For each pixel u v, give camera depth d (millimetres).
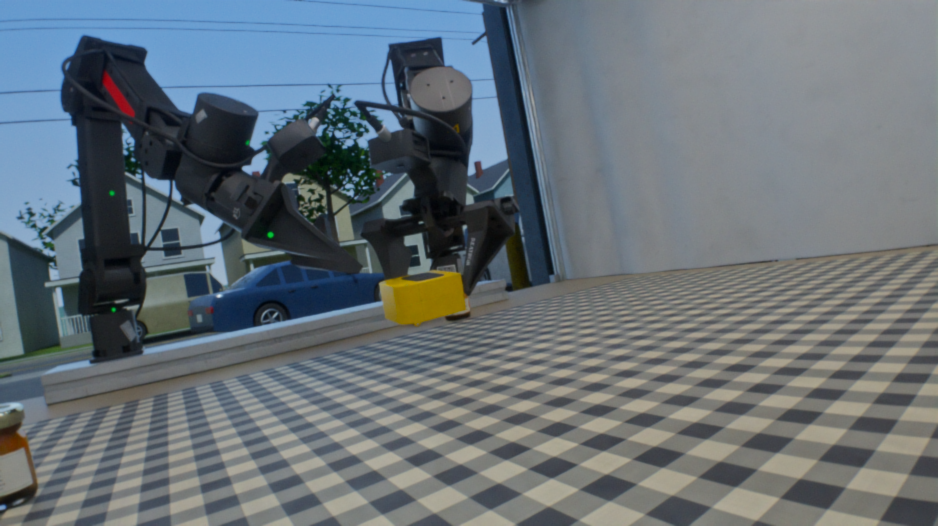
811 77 704
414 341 625
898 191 633
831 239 716
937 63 559
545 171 1207
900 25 593
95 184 628
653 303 590
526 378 352
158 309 16173
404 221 513
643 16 937
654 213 990
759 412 214
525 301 875
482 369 404
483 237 458
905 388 197
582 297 779
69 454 329
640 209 1009
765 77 766
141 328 15857
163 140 506
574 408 270
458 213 494
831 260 658
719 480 164
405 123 532
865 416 183
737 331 372
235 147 483
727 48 818
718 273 768
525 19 1213
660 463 187
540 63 1191
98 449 335
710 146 874
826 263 639
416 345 589
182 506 218
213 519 200
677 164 926
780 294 487
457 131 494
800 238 760
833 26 664
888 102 627
